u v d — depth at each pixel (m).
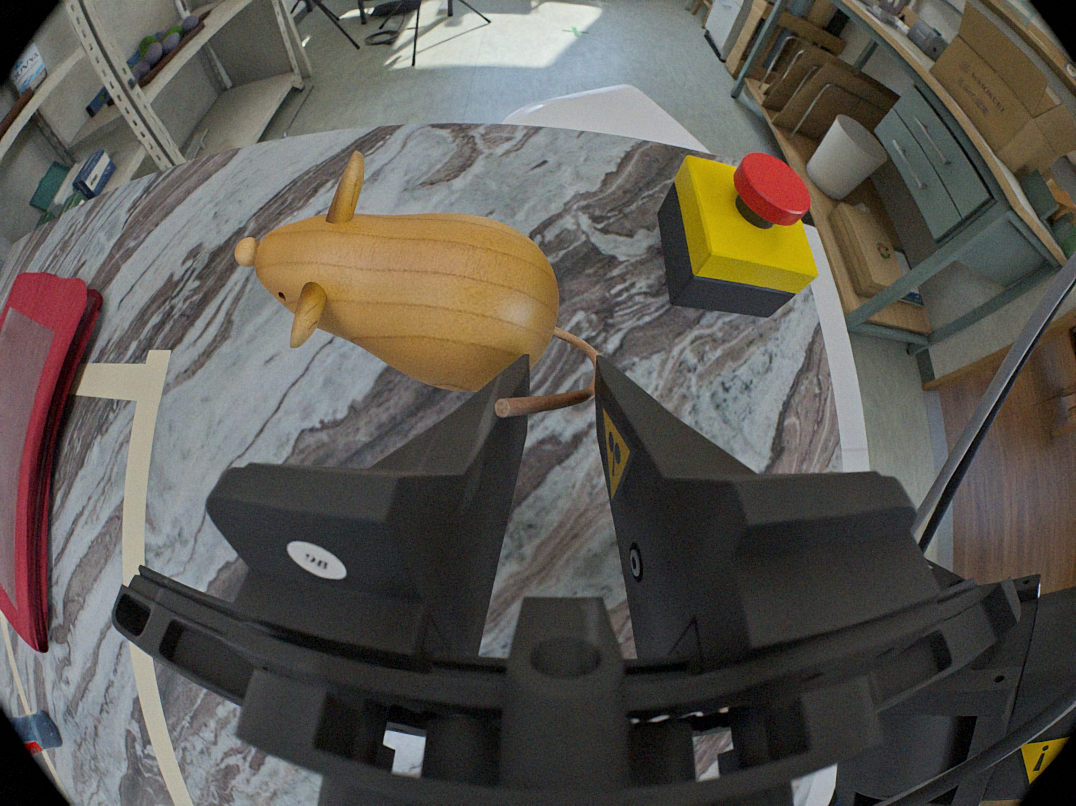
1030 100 0.216
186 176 0.224
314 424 0.186
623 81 1.461
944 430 1.160
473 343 0.117
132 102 0.461
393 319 0.112
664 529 0.062
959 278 0.964
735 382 0.215
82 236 0.200
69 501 0.146
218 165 0.228
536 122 0.728
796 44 1.296
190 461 0.172
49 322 0.151
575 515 0.188
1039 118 0.222
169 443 0.172
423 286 0.109
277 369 0.192
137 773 0.091
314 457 0.182
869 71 1.118
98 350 0.178
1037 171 0.332
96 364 0.175
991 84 0.312
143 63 0.474
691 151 0.266
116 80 0.362
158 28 0.583
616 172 0.249
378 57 1.404
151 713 0.118
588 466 0.195
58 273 0.187
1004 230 0.500
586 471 0.194
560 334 0.153
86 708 0.096
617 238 0.233
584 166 0.248
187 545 0.159
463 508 0.064
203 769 0.114
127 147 0.558
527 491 0.189
